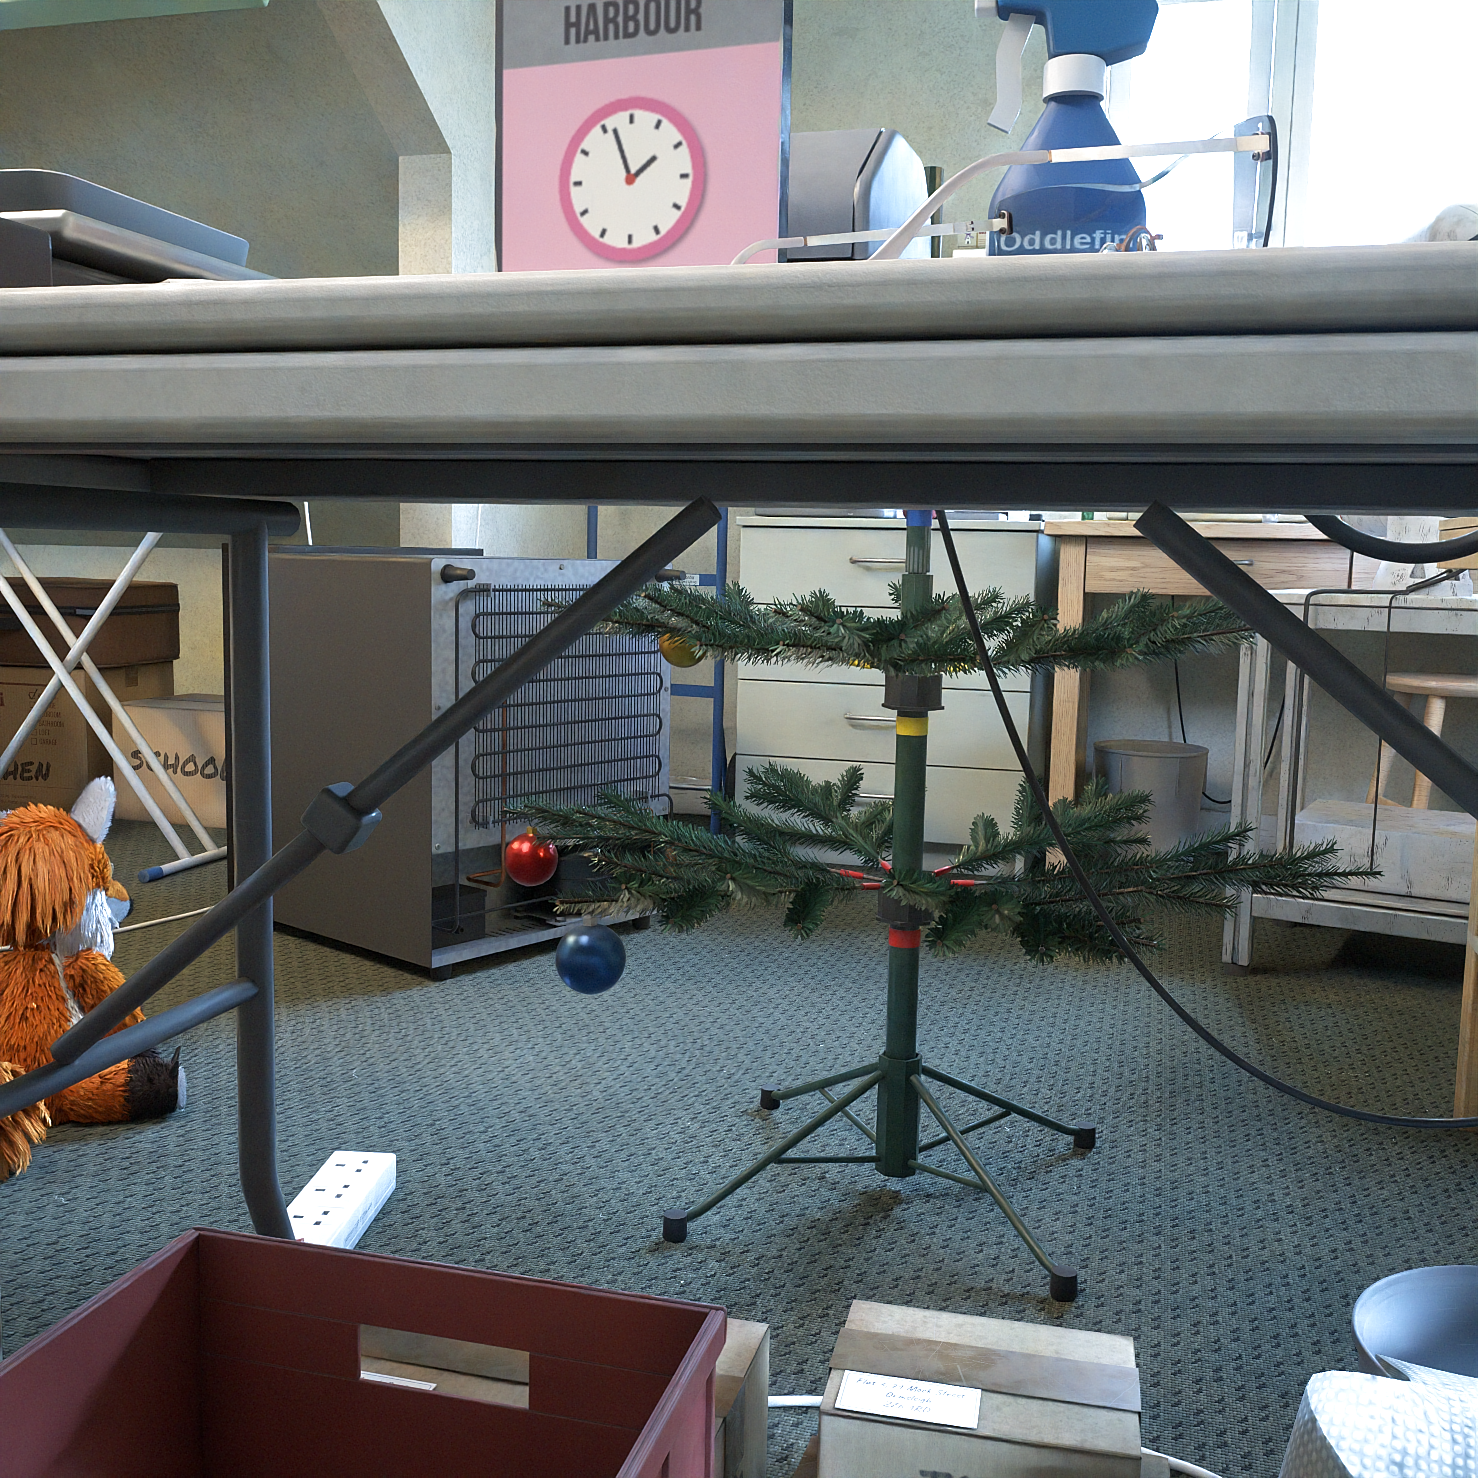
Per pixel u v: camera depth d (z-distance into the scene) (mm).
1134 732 3530
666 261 650
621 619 1417
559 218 665
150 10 2669
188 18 2851
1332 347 360
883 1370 900
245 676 1006
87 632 3125
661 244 650
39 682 3579
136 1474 881
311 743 2445
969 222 589
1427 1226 1529
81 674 3550
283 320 435
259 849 1022
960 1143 1488
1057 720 3000
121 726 3573
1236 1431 1161
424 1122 1749
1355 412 360
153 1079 1726
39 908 1691
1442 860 2339
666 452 489
